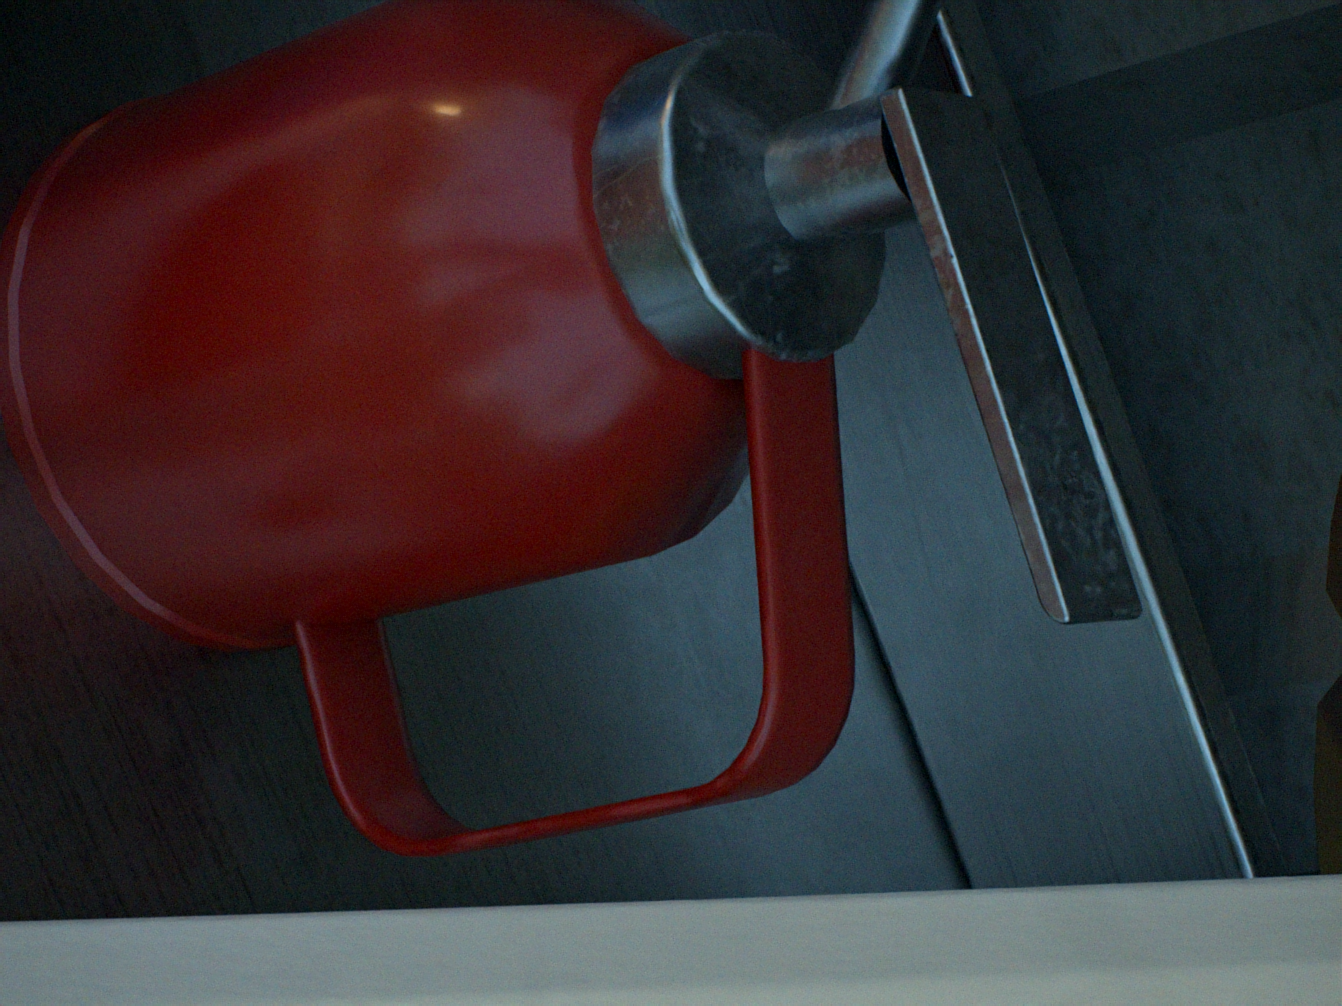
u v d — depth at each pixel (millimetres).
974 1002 60
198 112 428
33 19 454
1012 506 372
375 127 396
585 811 419
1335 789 117
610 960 62
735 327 392
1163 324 603
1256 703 598
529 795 508
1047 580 370
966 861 585
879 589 571
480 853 499
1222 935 63
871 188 384
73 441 435
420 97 397
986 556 555
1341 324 581
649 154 388
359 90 400
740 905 65
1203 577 619
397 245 393
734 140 391
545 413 400
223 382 414
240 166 412
